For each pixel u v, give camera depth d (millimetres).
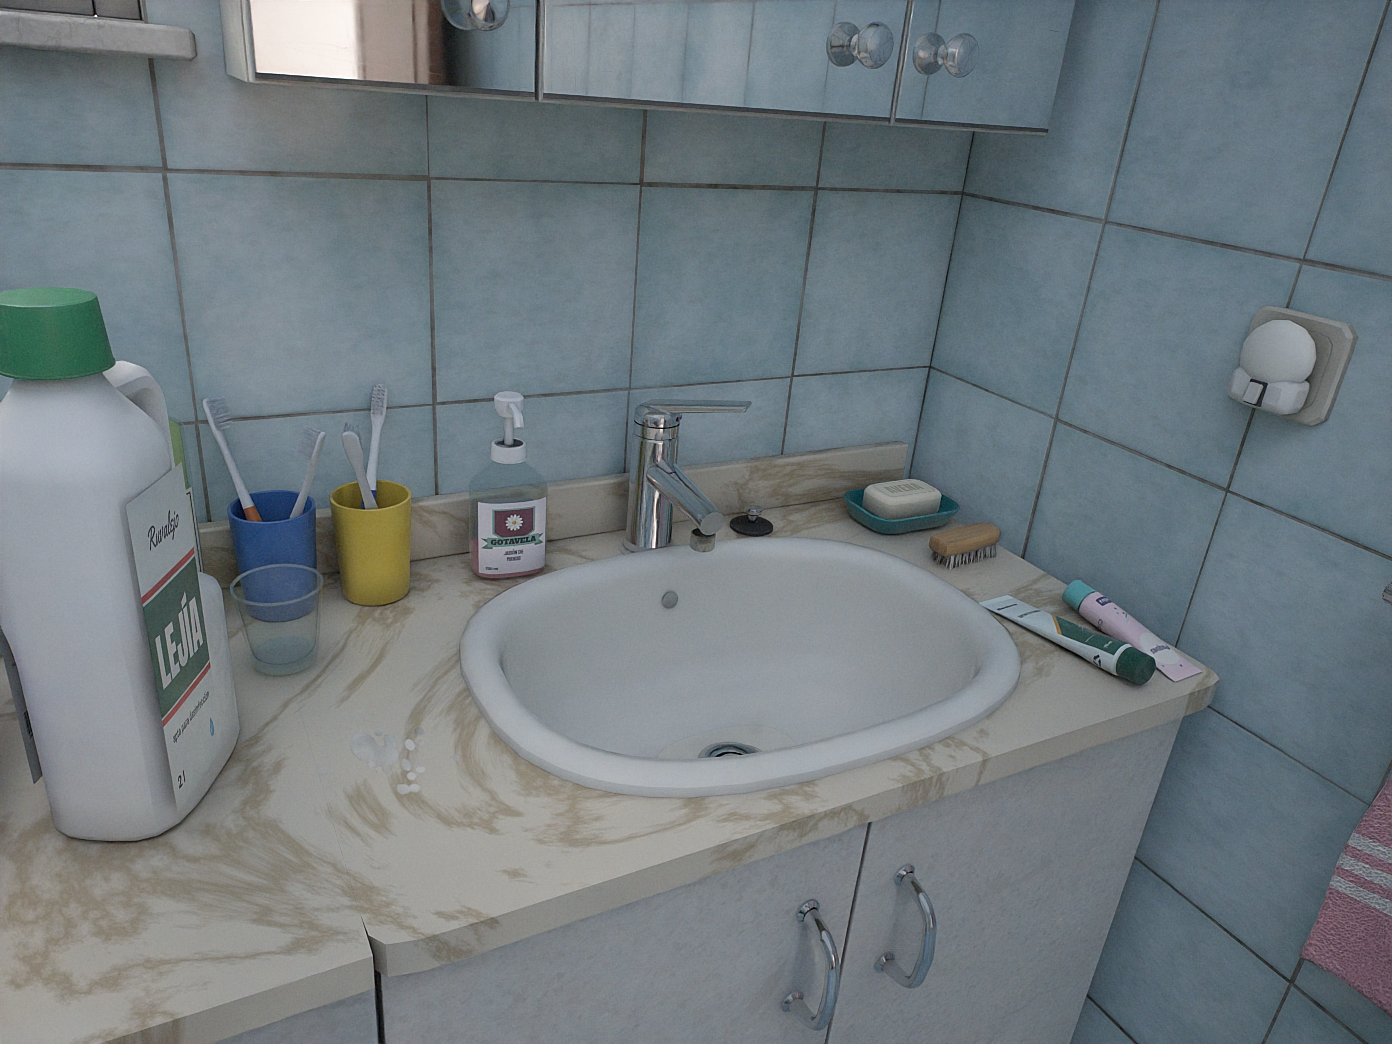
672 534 1061
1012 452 1101
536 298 930
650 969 689
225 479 863
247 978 520
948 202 1112
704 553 1003
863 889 774
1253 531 867
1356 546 793
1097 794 889
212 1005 504
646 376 1019
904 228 1098
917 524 1104
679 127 928
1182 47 866
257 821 625
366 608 871
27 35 658
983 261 1101
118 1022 492
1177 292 901
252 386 842
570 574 933
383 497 894
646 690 1000
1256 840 903
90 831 591
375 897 577
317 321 846
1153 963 1023
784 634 1057
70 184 727
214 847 602
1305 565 831
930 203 1101
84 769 572
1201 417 896
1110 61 930
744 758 702
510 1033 648
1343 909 758
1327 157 774
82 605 528
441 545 964
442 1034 618
